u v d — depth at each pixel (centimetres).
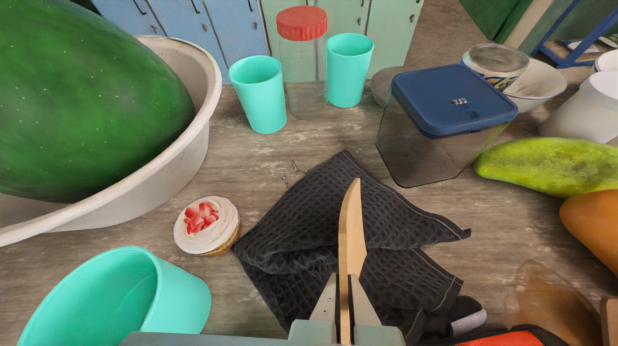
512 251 25.0
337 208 25.7
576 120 30.2
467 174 31.1
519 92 38.9
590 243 23.2
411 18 119.2
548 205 28.0
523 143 27.8
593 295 22.6
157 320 15.1
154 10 116.2
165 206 29.8
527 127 35.9
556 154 26.0
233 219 24.7
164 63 24.0
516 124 36.3
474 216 27.5
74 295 16.6
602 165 24.7
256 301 22.9
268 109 33.0
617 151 25.1
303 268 22.4
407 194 29.5
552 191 26.6
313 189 28.1
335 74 35.5
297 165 33.1
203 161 34.2
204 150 32.4
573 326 21.2
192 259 25.7
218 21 120.1
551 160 26.0
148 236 27.5
